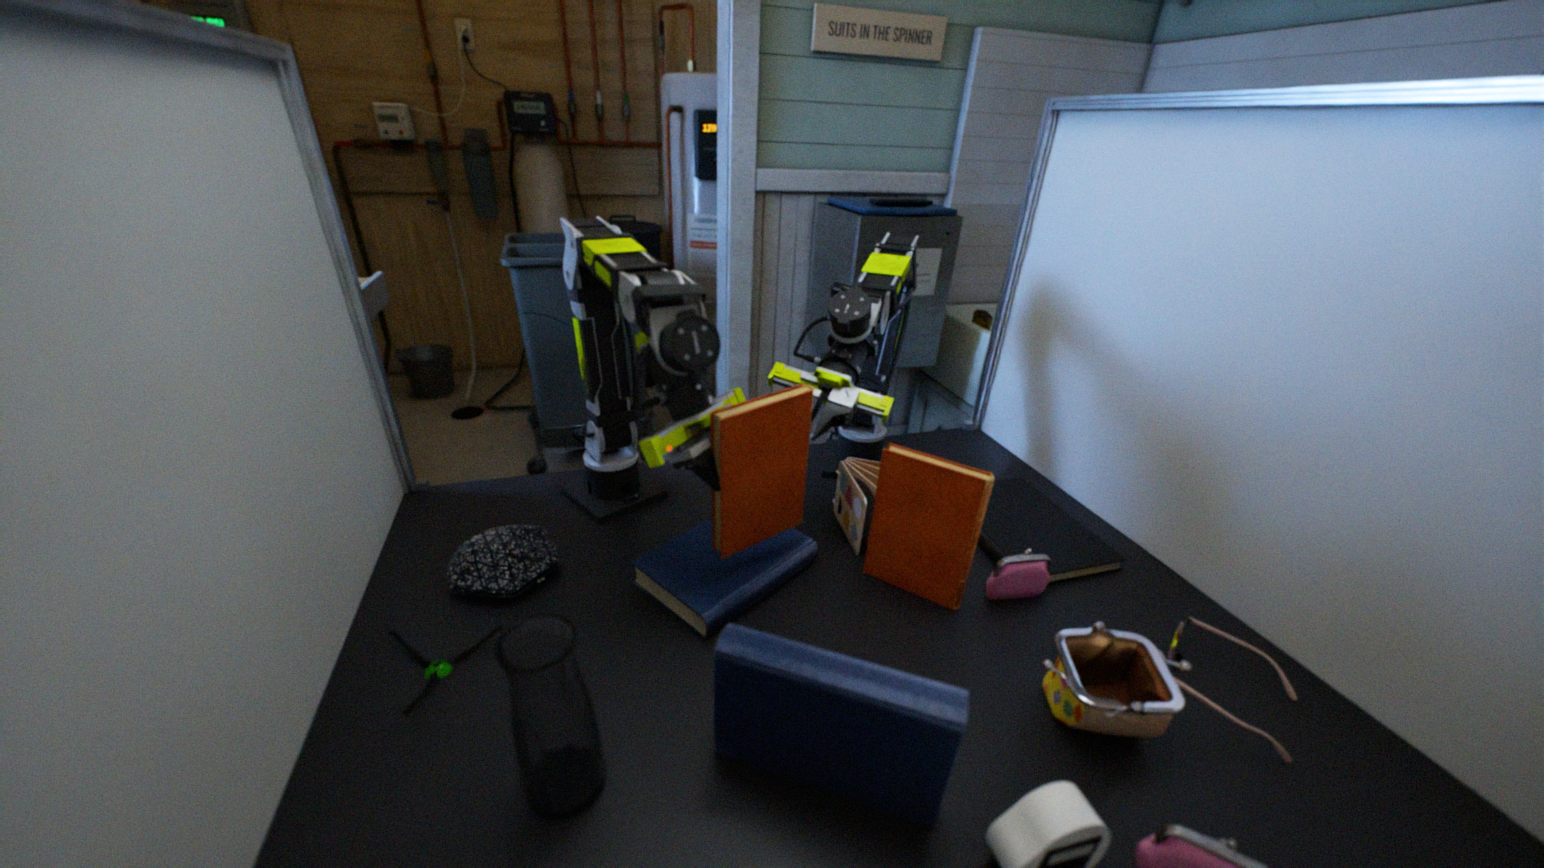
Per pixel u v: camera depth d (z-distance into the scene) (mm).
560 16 2732
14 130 379
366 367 941
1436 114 612
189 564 493
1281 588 803
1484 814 619
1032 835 509
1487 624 618
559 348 2230
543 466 2426
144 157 495
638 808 590
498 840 558
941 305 2002
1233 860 497
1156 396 949
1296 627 791
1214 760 661
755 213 2068
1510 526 594
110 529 418
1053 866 518
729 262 2105
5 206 367
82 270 419
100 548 408
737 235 2068
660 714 684
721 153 2021
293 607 647
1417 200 633
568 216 3202
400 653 746
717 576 837
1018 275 1214
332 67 2636
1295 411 764
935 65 2001
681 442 705
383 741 641
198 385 531
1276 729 700
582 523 1002
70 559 384
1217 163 822
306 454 715
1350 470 715
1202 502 895
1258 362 800
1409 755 677
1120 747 671
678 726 672
